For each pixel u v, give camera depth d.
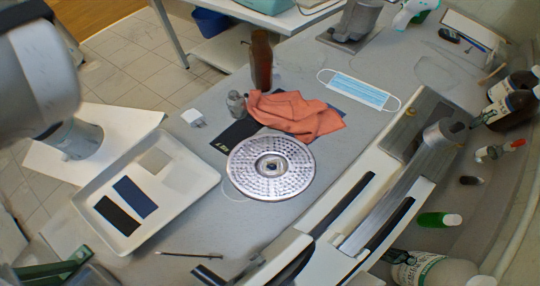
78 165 0.590
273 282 0.194
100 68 1.606
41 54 0.092
